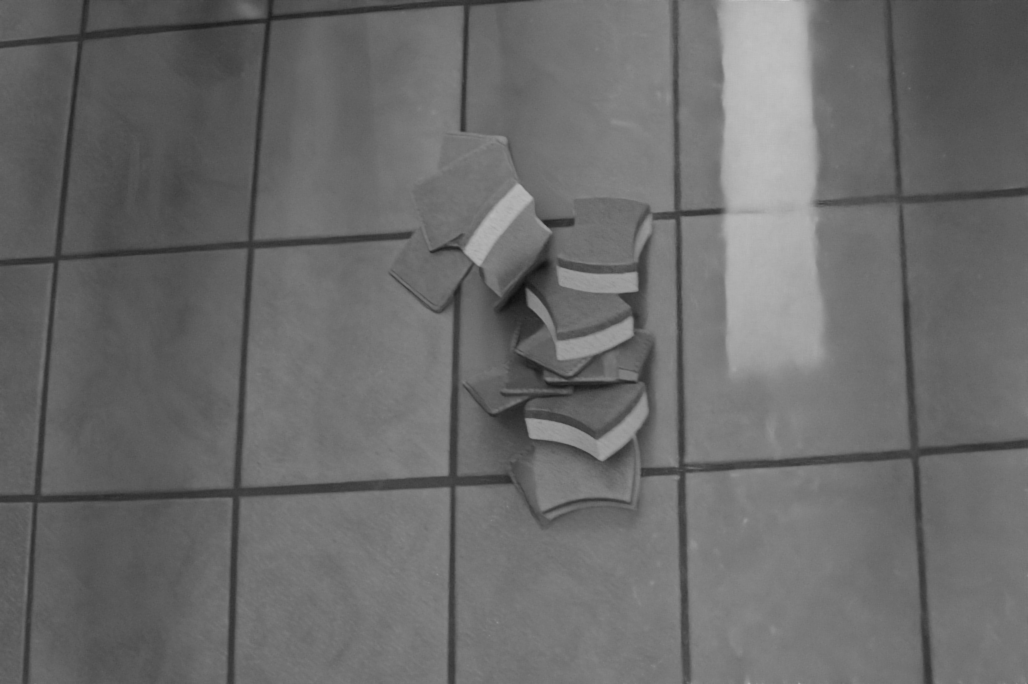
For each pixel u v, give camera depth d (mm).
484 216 1373
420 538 1378
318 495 1388
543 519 1381
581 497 1358
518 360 1387
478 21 1533
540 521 1380
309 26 1531
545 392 1354
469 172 1472
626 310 1379
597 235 1409
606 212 1435
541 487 1361
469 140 1486
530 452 1398
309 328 1436
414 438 1406
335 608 1358
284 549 1373
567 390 1357
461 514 1384
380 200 1475
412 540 1377
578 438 1339
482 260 1366
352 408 1414
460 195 1464
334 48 1524
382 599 1361
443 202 1462
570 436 1344
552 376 1355
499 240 1373
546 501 1357
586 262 1380
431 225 1454
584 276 1386
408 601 1361
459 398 1418
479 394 1363
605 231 1414
